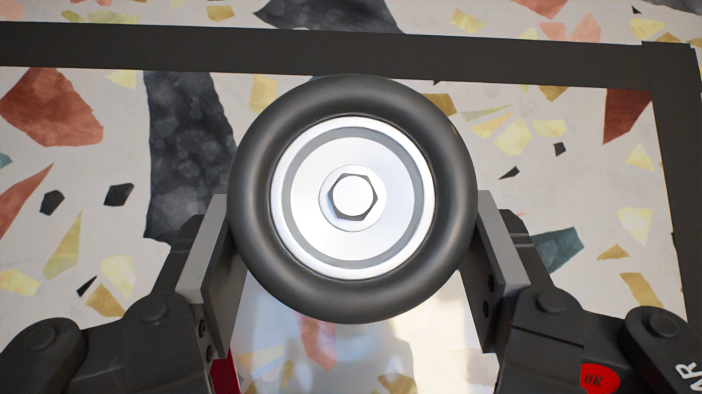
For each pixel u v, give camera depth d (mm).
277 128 111
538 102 321
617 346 87
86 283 279
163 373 78
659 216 300
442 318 279
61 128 307
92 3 335
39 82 316
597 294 285
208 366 99
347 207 112
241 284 124
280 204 115
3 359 80
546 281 102
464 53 330
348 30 333
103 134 306
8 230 287
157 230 289
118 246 286
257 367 268
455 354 273
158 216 292
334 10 338
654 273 290
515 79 325
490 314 101
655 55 334
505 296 98
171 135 307
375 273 114
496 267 99
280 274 108
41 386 75
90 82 317
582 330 84
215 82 319
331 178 117
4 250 283
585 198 302
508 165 307
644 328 85
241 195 110
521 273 98
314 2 339
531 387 69
